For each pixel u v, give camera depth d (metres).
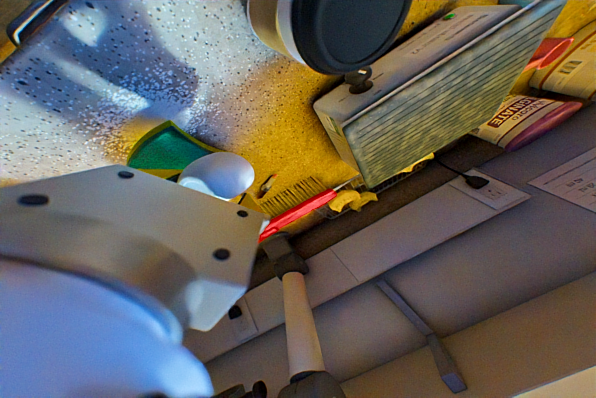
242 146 0.251
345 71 0.117
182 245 0.069
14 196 0.060
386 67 0.198
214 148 0.232
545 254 0.403
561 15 0.300
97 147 0.183
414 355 0.393
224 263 0.070
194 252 0.069
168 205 0.088
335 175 0.413
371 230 0.525
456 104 0.212
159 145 0.180
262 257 0.650
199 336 0.584
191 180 0.133
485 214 0.441
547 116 0.339
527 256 0.412
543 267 0.395
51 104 0.147
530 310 0.345
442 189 0.502
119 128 0.177
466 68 0.171
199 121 0.202
